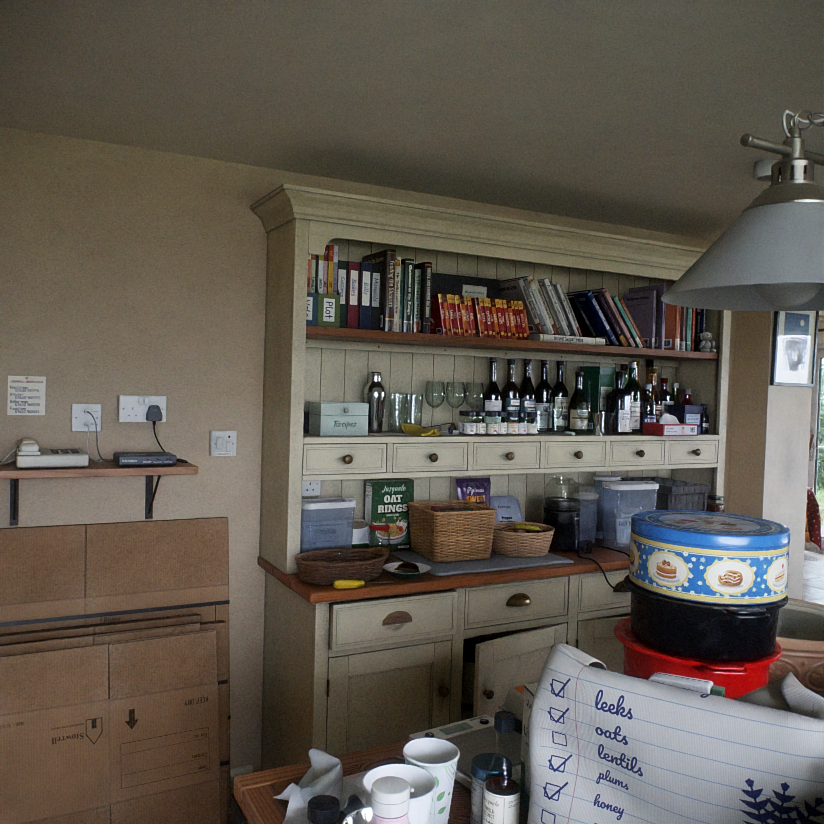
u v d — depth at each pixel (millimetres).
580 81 1863
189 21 1608
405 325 2739
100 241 2471
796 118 949
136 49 1753
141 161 2519
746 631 1200
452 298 2838
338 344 2833
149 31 1659
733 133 2196
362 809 949
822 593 6007
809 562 7123
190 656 2432
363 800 1109
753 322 3775
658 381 3610
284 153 2534
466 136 2305
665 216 3270
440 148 2431
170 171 2563
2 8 1567
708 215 3224
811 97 1908
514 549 2796
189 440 2628
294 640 2482
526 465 2921
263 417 2730
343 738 2380
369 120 2191
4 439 2364
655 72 1794
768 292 945
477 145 2389
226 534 2649
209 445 2650
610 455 3116
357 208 2524
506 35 1631
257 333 2723
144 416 2519
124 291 2511
